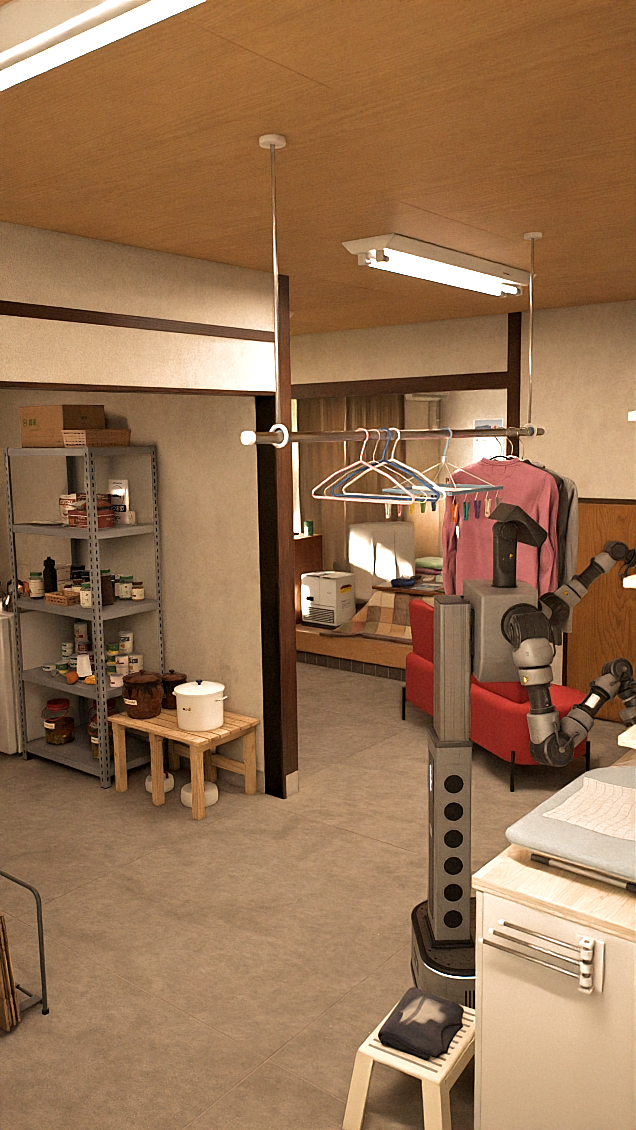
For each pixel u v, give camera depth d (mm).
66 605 4873
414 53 1809
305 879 3780
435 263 3806
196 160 2490
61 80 1916
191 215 3112
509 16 1655
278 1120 2455
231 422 4525
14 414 5681
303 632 7275
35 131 2232
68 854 4042
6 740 5207
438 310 5667
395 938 3328
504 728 4672
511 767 4635
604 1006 1881
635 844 2002
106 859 3988
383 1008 2925
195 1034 2814
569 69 1903
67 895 3681
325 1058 2696
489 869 2075
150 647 5124
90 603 4790
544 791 4656
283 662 4522
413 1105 2502
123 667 5003
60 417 4736
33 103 2045
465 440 10541
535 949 1938
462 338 6077
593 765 5004
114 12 1516
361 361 6611
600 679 2579
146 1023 2870
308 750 5317
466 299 5212
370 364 6565
